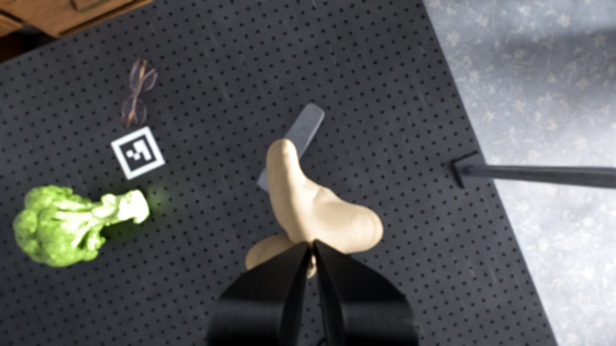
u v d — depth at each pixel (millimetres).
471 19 1281
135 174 485
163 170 486
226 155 486
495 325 498
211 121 484
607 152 1303
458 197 492
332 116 486
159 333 493
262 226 490
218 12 479
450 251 498
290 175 181
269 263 94
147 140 484
